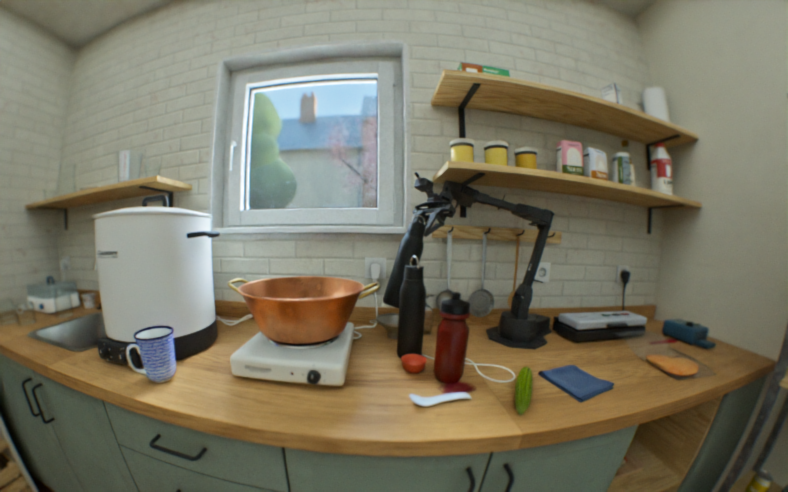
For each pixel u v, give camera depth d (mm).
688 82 546
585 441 384
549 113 783
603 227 871
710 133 515
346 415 453
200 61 909
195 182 982
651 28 620
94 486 541
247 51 891
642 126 666
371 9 830
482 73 656
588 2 711
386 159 983
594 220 872
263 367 538
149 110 955
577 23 743
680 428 468
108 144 992
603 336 699
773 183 297
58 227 1083
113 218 501
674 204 680
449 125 880
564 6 736
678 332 604
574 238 891
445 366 546
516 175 712
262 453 435
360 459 419
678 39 510
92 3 686
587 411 388
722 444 354
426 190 766
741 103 346
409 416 447
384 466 417
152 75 930
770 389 219
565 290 921
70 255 1096
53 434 529
